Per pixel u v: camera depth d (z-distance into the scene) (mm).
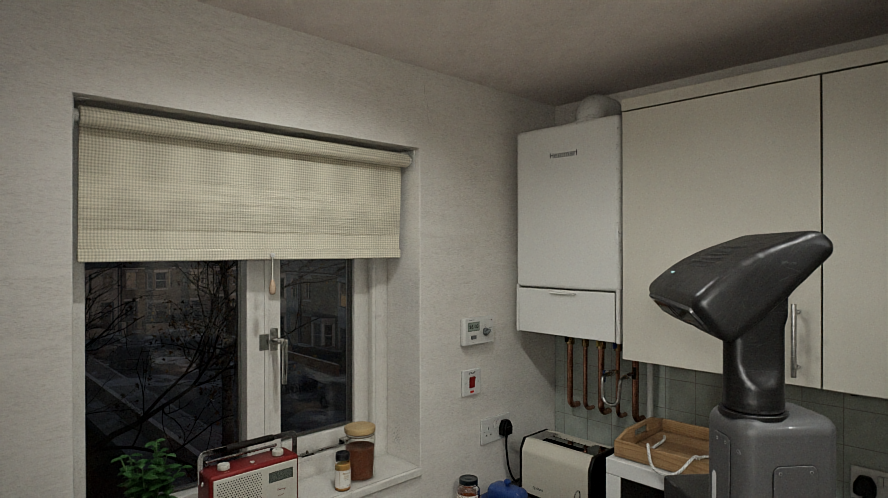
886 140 1189
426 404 1739
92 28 1122
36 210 1058
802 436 573
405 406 1772
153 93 1200
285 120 1413
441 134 1784
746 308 511
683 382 1830
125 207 1225
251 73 1351
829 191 1264
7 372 1027
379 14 1339
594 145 1747
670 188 1531
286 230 1493
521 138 1955
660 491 1441
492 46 1551
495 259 1962
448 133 1805
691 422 1811
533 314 1917
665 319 1542
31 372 1053
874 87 1204
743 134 1396
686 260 689
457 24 1399
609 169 1709
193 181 1322
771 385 583
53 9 1076
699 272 583
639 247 1597
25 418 1046
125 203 1225
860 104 1222
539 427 2135
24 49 1045
